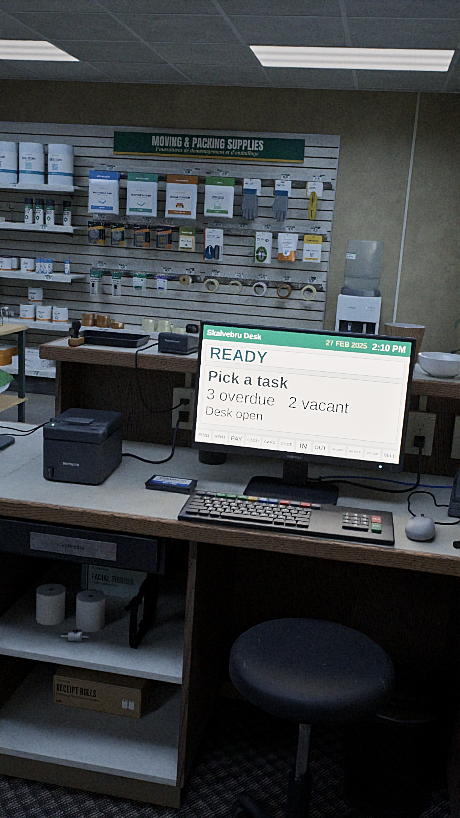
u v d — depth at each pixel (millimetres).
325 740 2198
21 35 4748
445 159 5758
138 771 1850
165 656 1863
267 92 5896
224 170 6056
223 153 6019
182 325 6376
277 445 1849
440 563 1574
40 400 6117
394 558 1590
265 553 2270
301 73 5331
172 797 1900
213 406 1866
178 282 6308
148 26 4341
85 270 6434
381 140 5814
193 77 5725
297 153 5916
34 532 1739
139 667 1810
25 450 2115
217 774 2032
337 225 6001
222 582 2084
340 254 6042
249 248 6145
